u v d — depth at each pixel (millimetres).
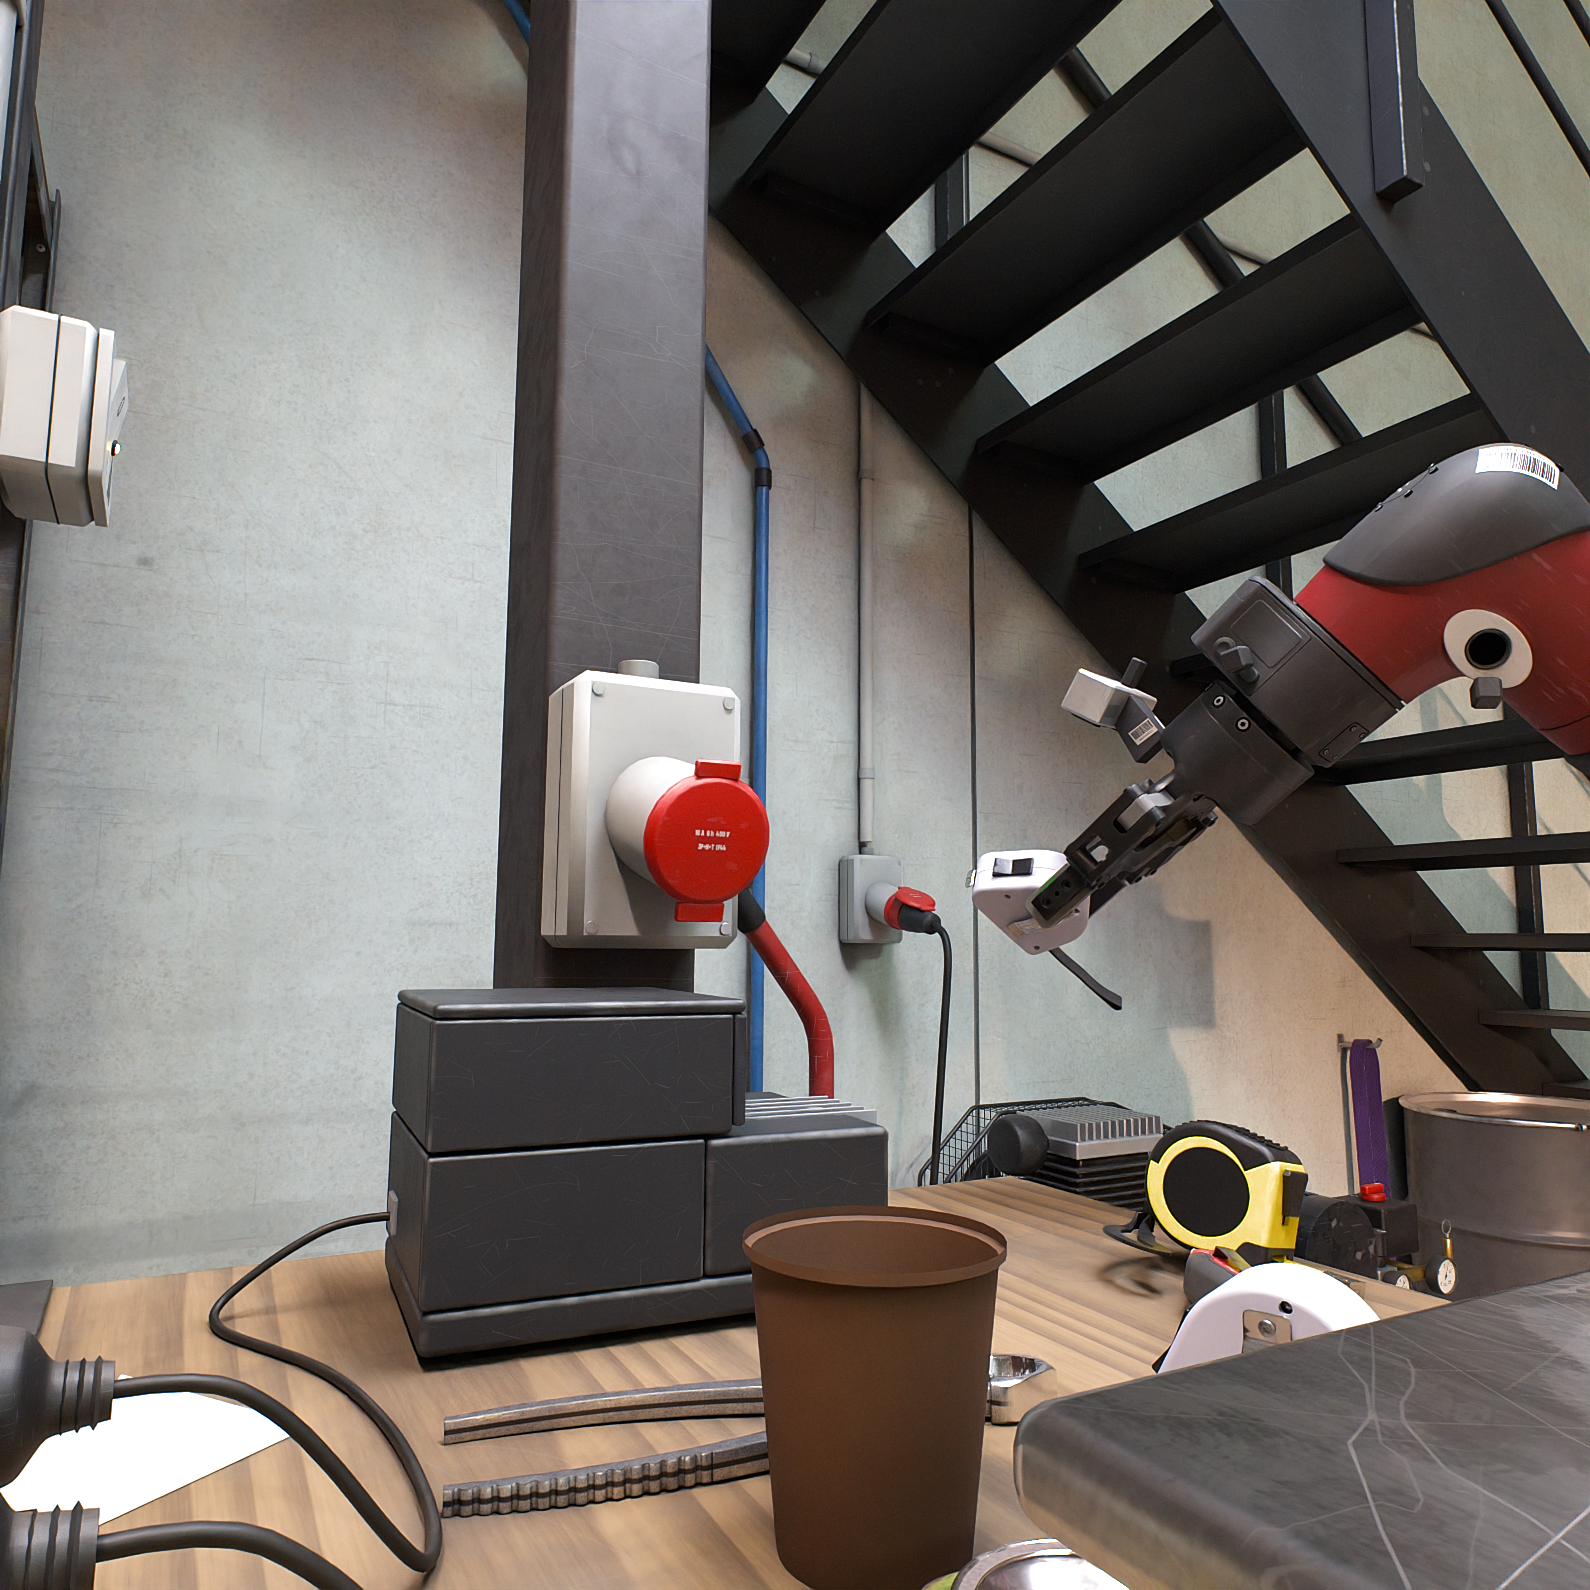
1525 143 3385
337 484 1643
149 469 1528
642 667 660
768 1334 295
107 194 1537
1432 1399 122
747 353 2001
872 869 1945
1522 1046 2817
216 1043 1497
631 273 716
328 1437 366
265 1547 197
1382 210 1394
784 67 2102
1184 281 2581
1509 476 552
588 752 607
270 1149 1515
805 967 1933
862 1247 344
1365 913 2576
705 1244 469
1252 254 2677
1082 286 1951
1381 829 2635
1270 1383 126
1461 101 3234
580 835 603
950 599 2164
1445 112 3187
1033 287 1974
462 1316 426
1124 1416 117
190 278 1576
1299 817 2500
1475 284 1479
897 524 2121
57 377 507
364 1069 1581
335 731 1608
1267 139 1606
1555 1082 2870
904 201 2002
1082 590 2255
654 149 733
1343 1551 92
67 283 1503
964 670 2163
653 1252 458
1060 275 1938
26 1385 237
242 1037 1513
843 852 1992
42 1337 455
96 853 1454
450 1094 432
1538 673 571
